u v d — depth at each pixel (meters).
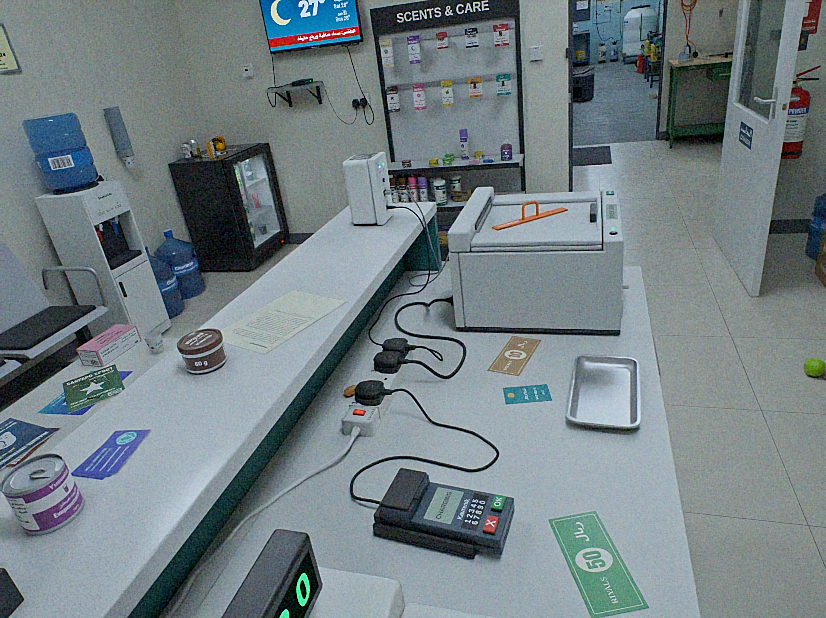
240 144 4.642
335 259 1.298
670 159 5.960
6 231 3.097
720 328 2.898
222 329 1.039
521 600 0.706
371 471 0.947
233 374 0.890
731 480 2.001
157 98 4.154
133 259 3.397
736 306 3.075
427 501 0.823
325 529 0.847
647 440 0.932
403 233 1.403
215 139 4.493
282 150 4.606
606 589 0.704
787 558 1.706
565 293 1.217
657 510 0.803
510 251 1.214
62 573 0.575
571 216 1.329
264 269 4.504
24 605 0.546
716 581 1.668
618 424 0.946
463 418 1.043
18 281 3.053
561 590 0.711
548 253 1.188
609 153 6.505
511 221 1.338
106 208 3.202
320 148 4.509
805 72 3.344
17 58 3.141
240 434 0.748
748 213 3.170
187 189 4.274
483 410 1.057
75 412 2.142
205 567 0.812
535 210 1.403
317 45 4.047
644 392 1.046
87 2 3.569
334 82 4.240
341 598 0.533
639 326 1.258
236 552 0.829
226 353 0.935
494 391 1.107
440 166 4.012
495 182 4.216
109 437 0.775
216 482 0.682
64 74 3.421
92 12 3.605
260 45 4.265
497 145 4.091
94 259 3.220
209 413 0.801
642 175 5.555
